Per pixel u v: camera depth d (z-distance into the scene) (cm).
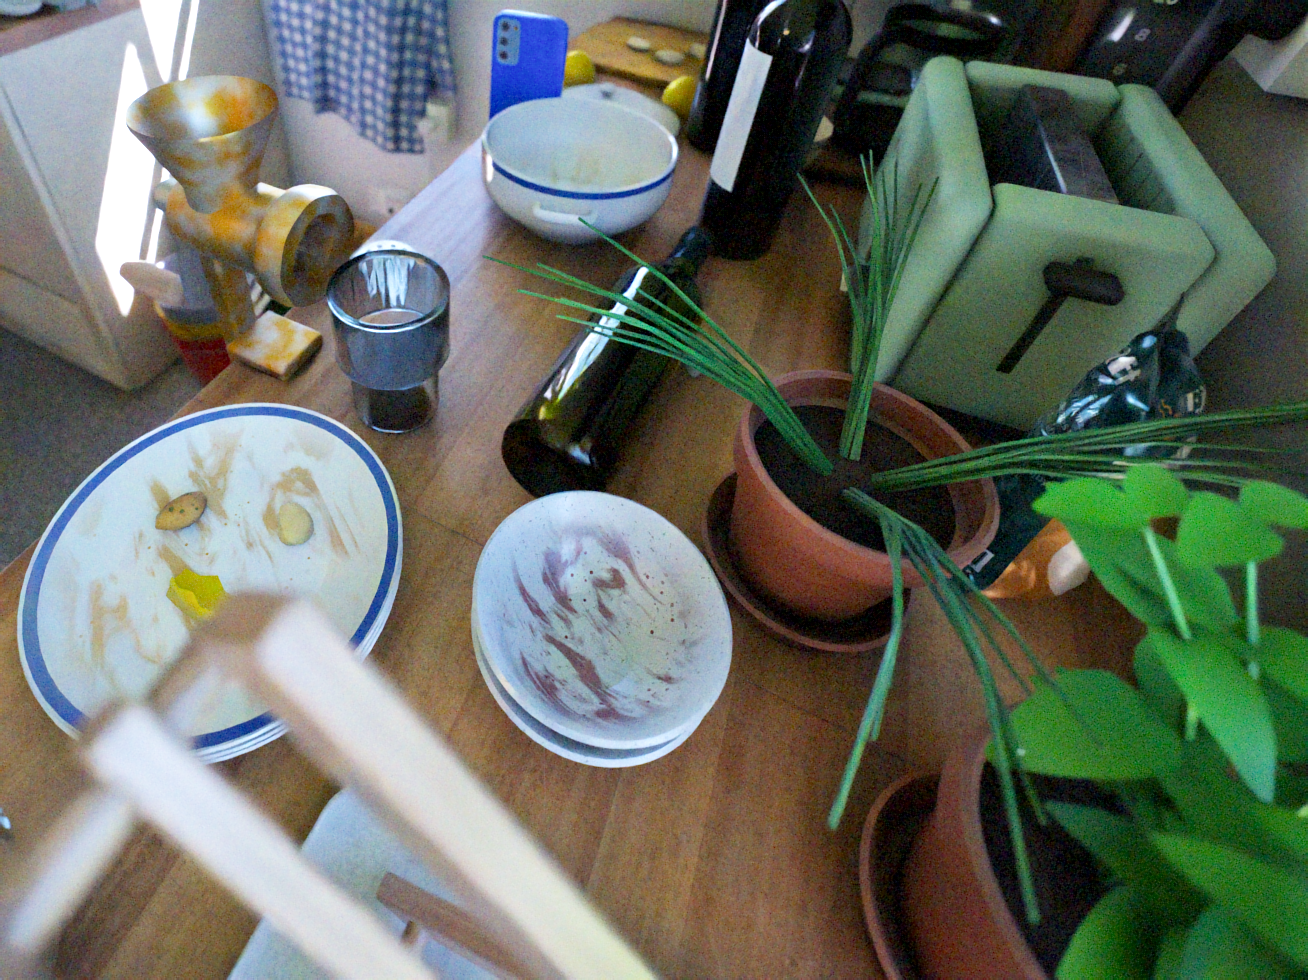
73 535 39.4
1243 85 55.8
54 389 161.0
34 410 156.1
